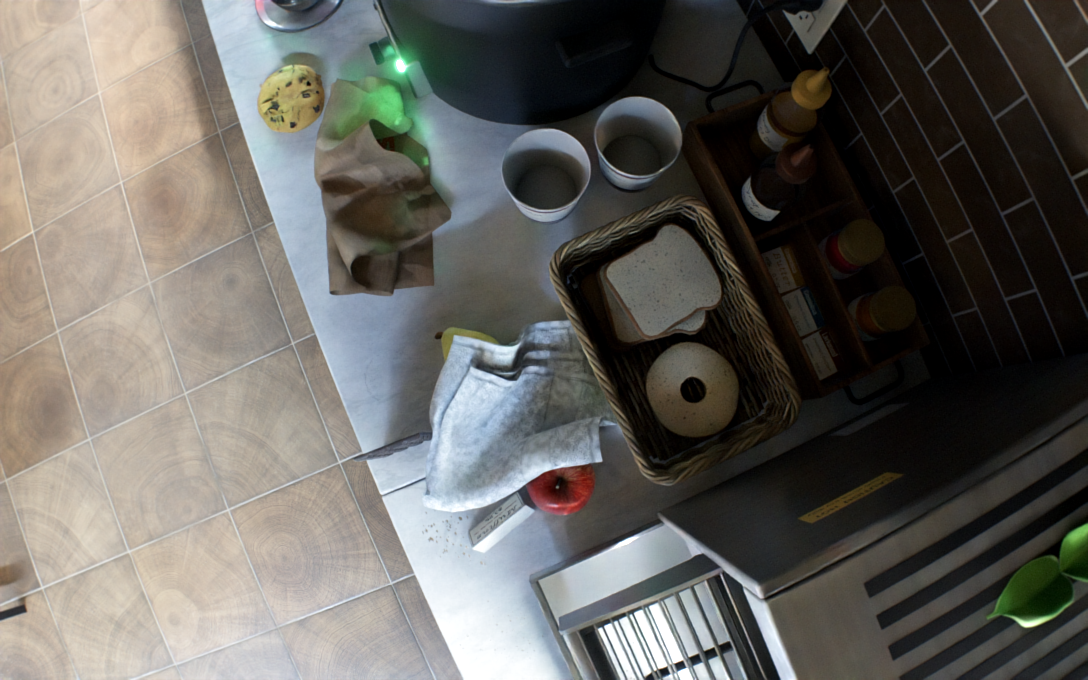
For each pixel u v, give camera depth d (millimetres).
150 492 1682
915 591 379
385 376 805
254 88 849
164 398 1710
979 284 636
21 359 1727
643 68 845
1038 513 383
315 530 1669
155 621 1644
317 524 1670
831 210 763
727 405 770
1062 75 429
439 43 647
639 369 796
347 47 853
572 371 786
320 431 1696
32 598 1651
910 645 375
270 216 1760
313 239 825
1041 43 434
